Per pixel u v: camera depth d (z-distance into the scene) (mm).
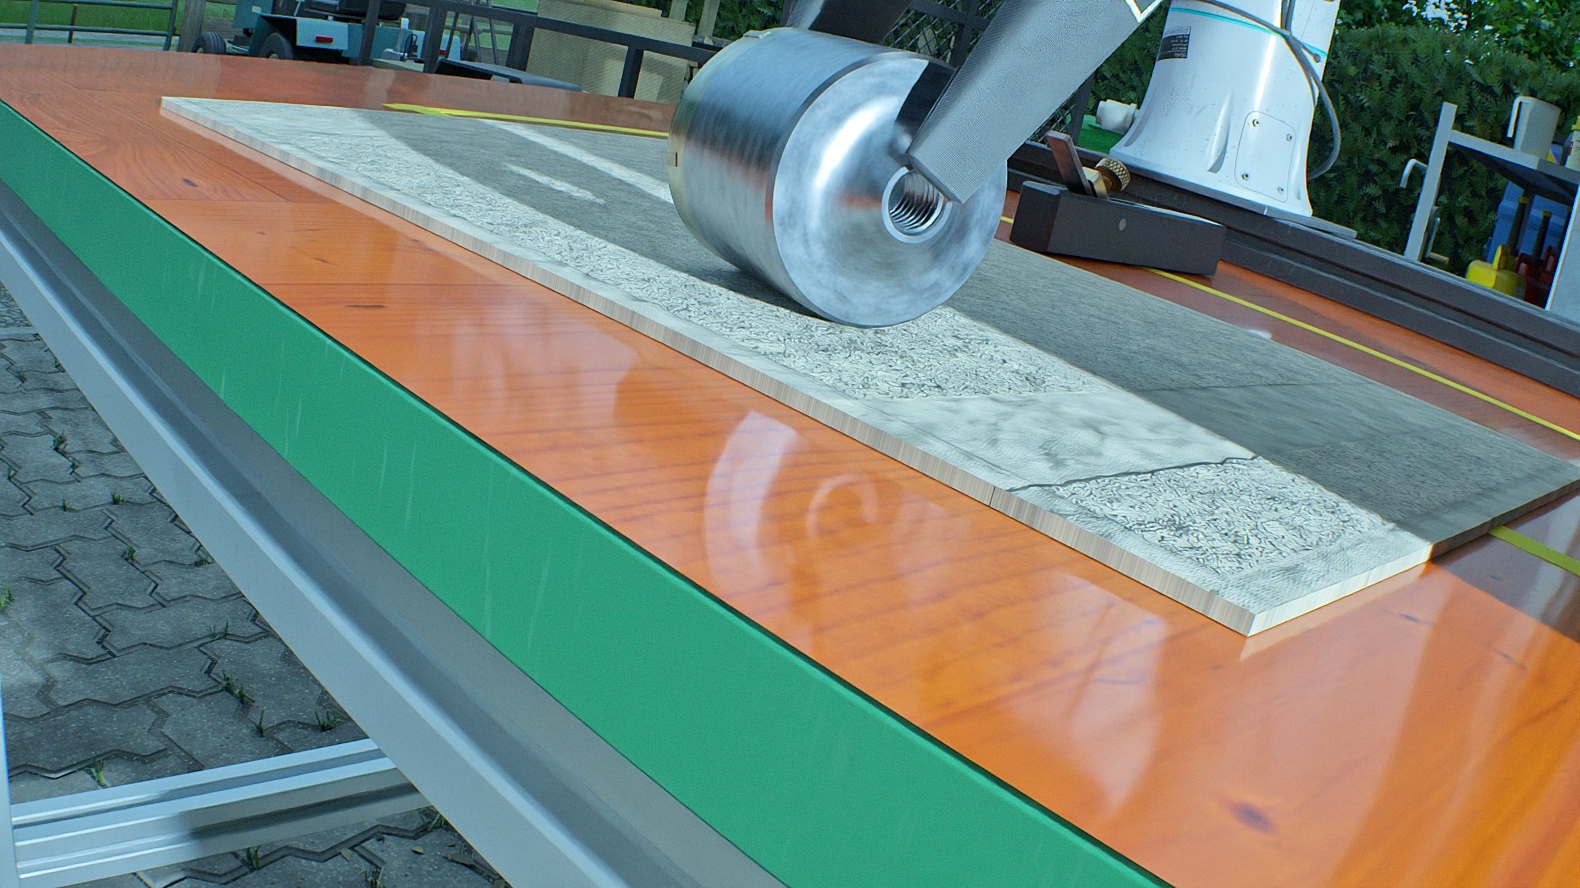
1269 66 852
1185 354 403
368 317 248
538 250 326
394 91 721
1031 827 133
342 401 230
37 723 1311
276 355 250
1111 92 6511
